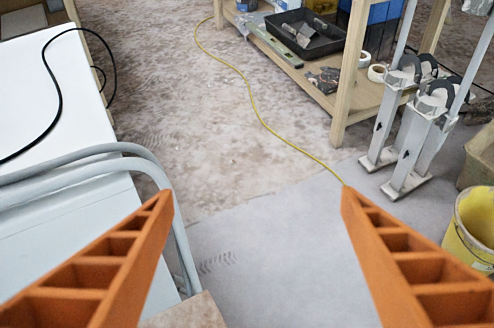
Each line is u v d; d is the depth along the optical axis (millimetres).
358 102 1790
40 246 515
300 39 2148
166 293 786
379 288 107
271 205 1626
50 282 97
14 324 86
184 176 1743
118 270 105
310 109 2068
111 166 505
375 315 1287
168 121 2012
